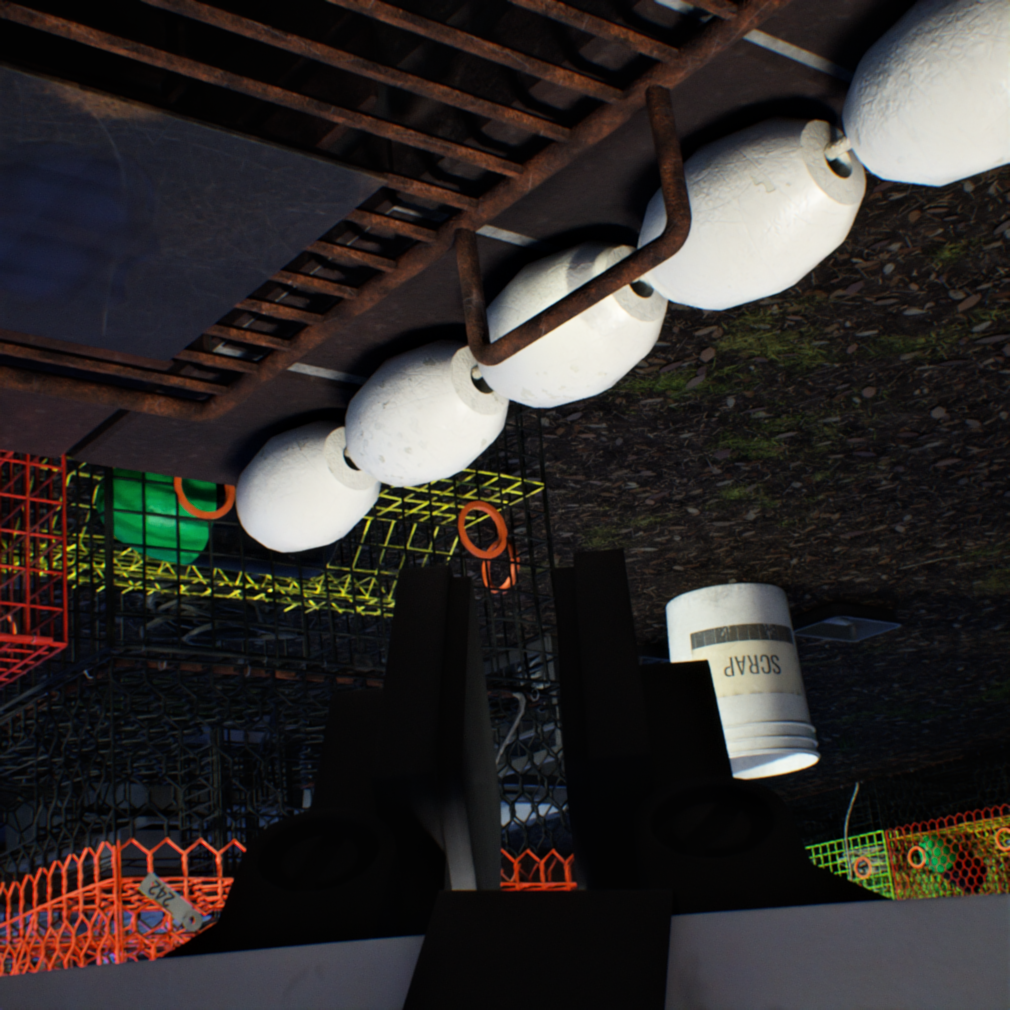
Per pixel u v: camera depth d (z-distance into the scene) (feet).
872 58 2.641
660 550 10.906
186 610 8.030
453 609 0.533
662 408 8.601
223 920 0.410
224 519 6.315
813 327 7.825
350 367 3.823
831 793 21.384
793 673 11.709
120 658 5.723
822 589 12.157
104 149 2.709
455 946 0.312
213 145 2.726
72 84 2.545
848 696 15.800
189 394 3.863
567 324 3.192
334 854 0.438
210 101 3.834
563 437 8.859
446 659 0.505
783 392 8.545
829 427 9.074
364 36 3.309
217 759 6.811
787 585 11.972
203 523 6.273
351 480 3.915
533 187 2.957
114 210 2.886
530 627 12.422
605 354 3.212
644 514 10.184
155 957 5.473
